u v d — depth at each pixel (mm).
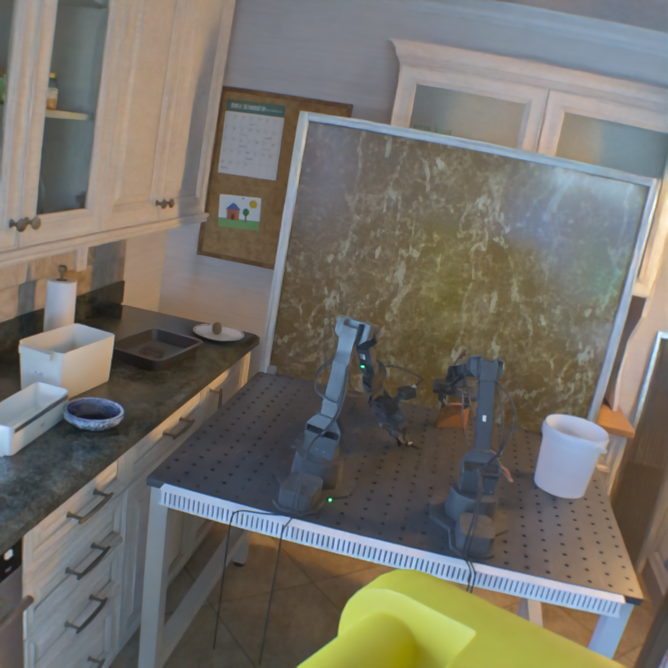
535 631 662
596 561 1677
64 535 1605
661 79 2721
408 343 2524
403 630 694
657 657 1679
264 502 1717
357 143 2388
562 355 2418
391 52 2930
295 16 2974
